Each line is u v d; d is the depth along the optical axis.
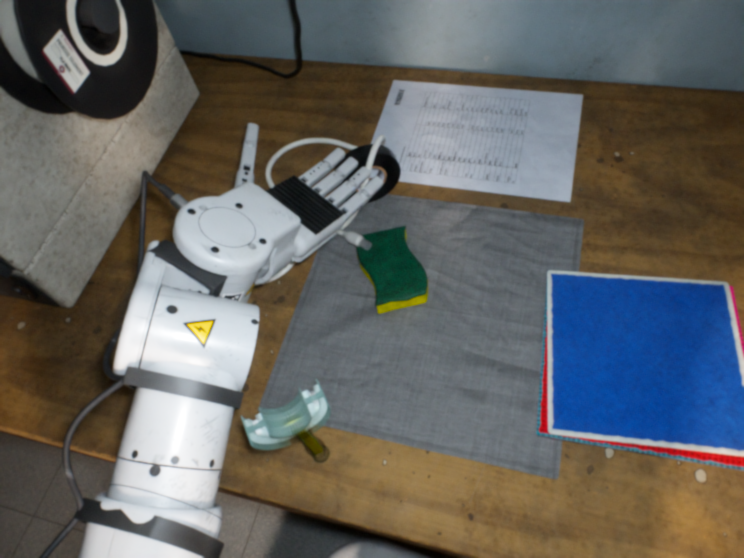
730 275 0.643
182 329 0.397
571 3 0.752
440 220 0.732
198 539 0.376
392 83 0.883
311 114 0.869
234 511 1.427
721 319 0.610
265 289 0.711
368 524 0.552
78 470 1.533
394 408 0.609
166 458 0.377
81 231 0.707
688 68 0.790
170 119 0.842
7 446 1.596
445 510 0.550
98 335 0.705
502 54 0.847
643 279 0.646
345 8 0.848
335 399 0.622
